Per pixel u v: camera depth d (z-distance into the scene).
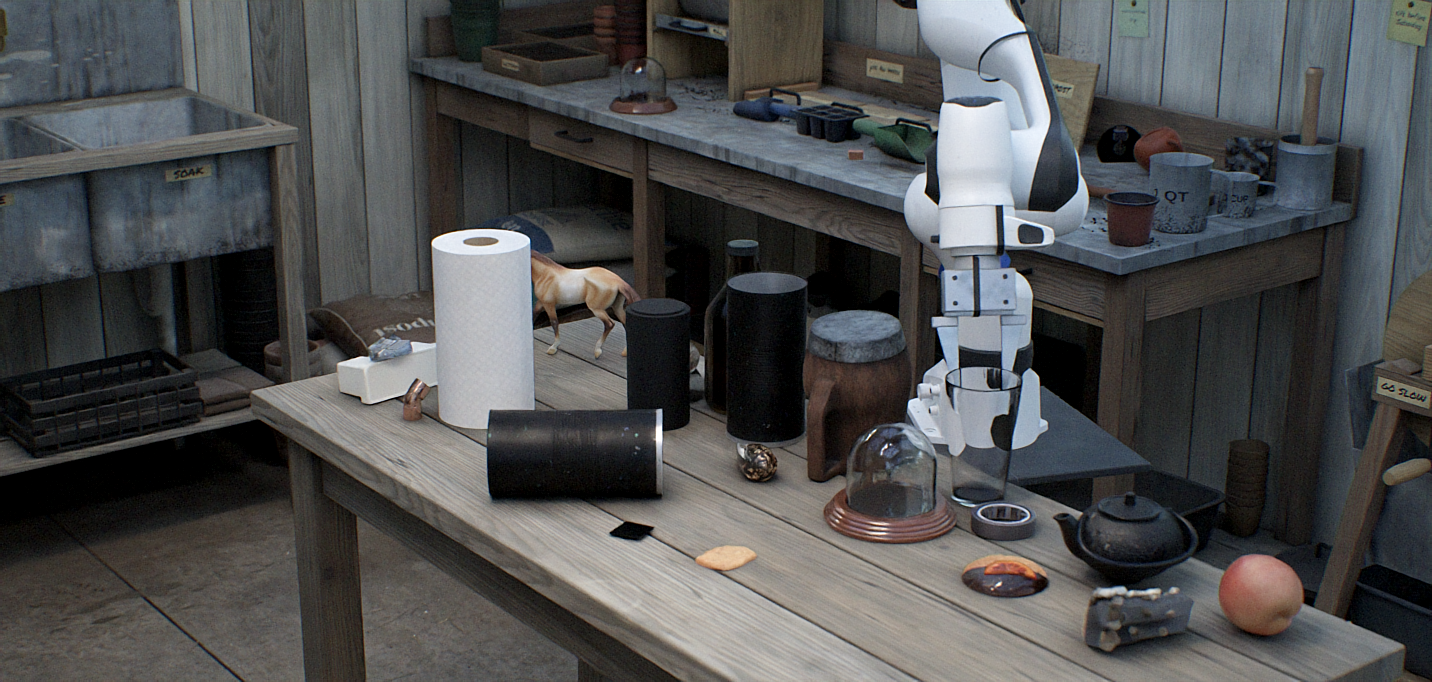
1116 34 4.068
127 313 4.800
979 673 1.953
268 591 4.120
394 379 2.701
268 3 4.818
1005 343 2.365
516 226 5.071
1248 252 3.532
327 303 4.984
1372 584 3.270
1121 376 3.398
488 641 3.906
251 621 3.988
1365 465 3.083
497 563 2.269
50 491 4.627
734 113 4.417
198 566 4.237
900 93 4.549
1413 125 3.567
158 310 4.470
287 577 4.185
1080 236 3.431
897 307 4.510
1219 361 4.017
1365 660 1.980
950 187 2.348
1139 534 2.098
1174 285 3.431
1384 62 3.590
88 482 4.683
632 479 2.337
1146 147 3.825
